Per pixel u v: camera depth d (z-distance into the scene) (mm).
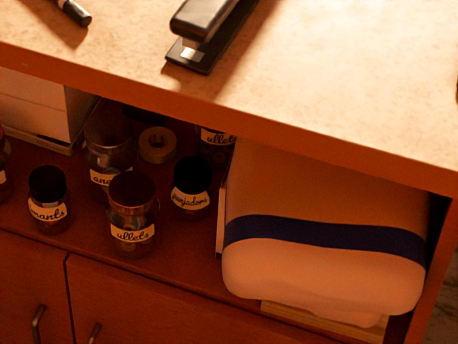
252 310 1355
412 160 927
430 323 1933
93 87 1014
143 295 1390
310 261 1126
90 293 1439
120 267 1399
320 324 1321
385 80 980
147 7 1041
